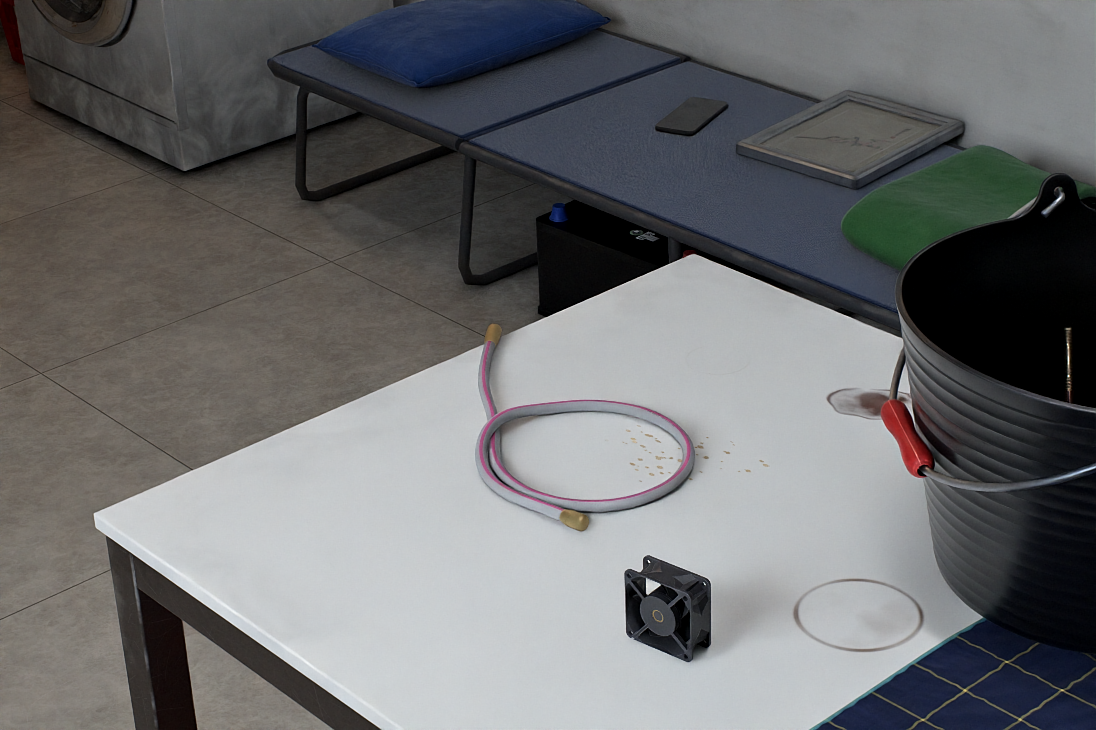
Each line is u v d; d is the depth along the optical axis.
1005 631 1.607
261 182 4.326
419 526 1.768
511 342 2.050
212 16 4.272
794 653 1.595
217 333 3.745
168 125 4.332
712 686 1.563
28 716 2.800
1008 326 1.734
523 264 3.914
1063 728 1.503
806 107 3.752
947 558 1.627
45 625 2.981
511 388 1.969
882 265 3.187
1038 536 1.521
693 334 2.050
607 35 4.110
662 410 1.923
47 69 4.641
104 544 3.159
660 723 1.527
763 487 1.802
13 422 3.492
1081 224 1.721
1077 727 1.504
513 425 1.909
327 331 3.737
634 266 3.555
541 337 2.056
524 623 1.641
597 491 1.806
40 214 4.226
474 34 3.898
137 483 3.308
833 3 3.733
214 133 4.367
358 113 4.640
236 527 1.777
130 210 4.227
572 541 1.740
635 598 1.612
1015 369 1.747
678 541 1.734
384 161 4.399
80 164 4.444
